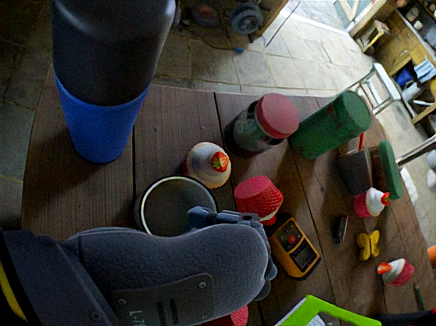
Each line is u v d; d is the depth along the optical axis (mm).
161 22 106
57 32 90
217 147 289
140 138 287
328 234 262
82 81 103
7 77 777
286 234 225
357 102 353
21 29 990
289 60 2059
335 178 369
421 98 2688
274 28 2361
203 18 1795
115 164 241
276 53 2044
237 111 406
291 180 334
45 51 1004
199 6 1885
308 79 1982
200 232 68
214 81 1471
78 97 112
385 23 3238
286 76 1863
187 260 51
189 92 390
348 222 290
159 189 240
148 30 99
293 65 2031
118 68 101
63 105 135
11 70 813
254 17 1816
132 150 277
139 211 158
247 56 1819
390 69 2974
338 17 3791
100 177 217
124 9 97
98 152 186
